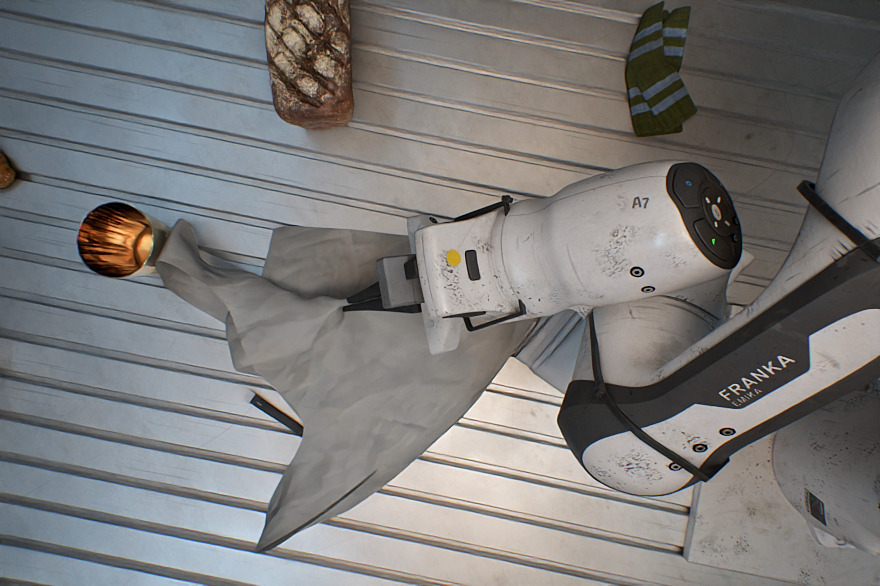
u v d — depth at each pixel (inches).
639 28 27.04
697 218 13.86
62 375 27.04
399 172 27.82
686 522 26.80
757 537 26.19
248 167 27.35
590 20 27.57
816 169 27.39
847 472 22.35
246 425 26.98
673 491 15.59
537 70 27.49
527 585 26.71
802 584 26.12
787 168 27.81
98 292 27.16
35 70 27.51
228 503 26.97
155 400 27.47
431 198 27.30
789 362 11.75
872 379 11.66
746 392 12.54
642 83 27.00
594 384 15.40
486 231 16.99
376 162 27.36
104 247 25.16
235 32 27.56
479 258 16.71
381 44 27.54
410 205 27.29
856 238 10.44
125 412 26.98
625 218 14.29
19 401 27.00
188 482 26.87
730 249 14.42
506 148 27.37
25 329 27.11
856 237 10.44
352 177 27.33
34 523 26.82
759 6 28.06
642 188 14.28
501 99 27.45
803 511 25.74
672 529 26.79
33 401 27.00
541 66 27.50
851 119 11.19
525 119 27.90
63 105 27.93
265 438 26.93
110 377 27.03
